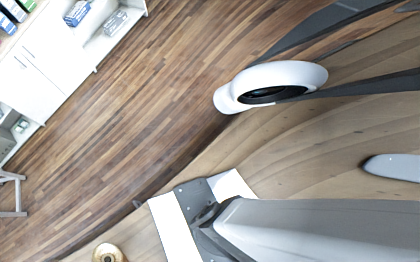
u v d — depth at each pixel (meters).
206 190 0.279
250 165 0.255
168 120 1.139
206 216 0.198
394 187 0.196
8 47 1.171
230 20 0.995
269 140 0.249
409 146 0.199
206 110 0.981
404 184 0.194
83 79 1.661
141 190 1.125
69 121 1.722
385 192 0.196
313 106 0.235
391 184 0.197
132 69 1.441
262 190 0.238
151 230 0.336
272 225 0.111
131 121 1.323
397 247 0.073
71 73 1.553
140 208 0.368
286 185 0.226
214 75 0.991
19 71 1.335
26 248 1.562
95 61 1.630
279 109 0.252
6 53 1.194
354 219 0.087
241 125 0.279
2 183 2.016
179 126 1.078
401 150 0.200
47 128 1.881
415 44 0.220
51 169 1.681
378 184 0.199
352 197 0.202
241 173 0.261
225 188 0.265
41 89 1.536
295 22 0.814
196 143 0.977
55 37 1.264
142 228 0.350
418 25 0.224
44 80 1.486
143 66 1.379
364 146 0.209
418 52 0.217
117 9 1.634
